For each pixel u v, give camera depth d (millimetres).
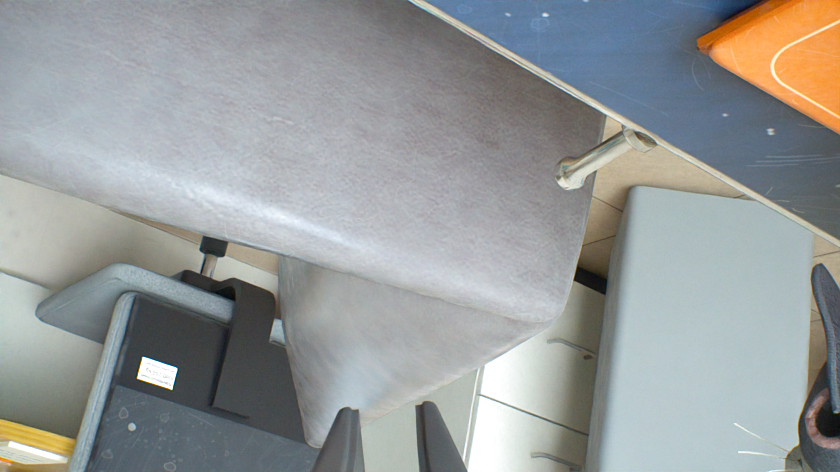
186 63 735
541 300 786
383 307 924
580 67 411
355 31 785
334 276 969
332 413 1220
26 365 2286
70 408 2318
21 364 2281
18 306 2303
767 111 416
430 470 139
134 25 730
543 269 790
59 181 710
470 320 846
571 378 2386
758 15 348
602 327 2319
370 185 758
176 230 2633
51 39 710
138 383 1708
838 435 404
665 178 2083
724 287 2003
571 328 2420
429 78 796
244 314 1832
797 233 2039
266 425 1821
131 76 721
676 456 1885
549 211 804
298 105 755
